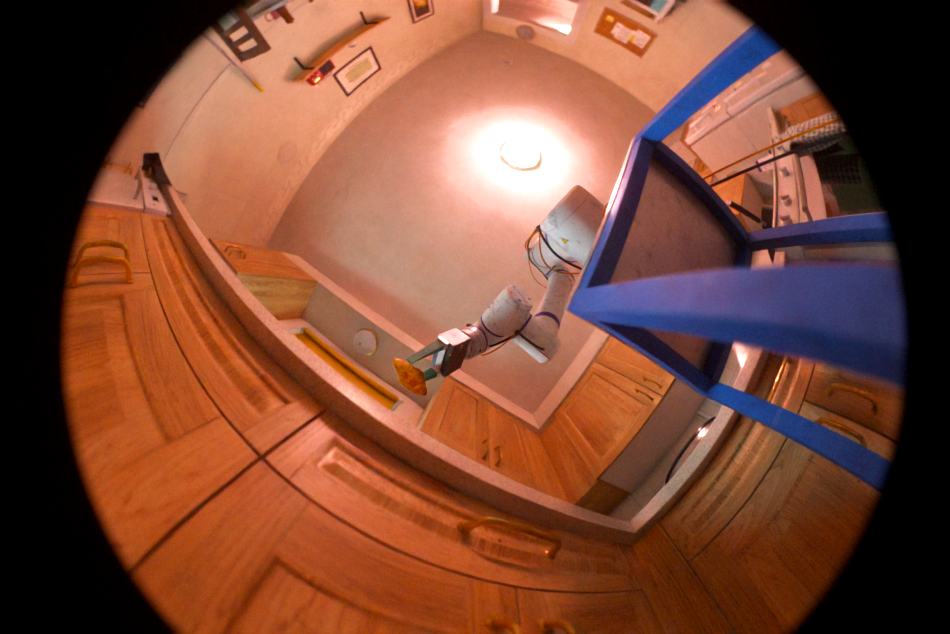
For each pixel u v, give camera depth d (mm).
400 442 307
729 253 316
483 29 1125
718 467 304
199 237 248
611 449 968
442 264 1741
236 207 1028
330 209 1626
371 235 1686
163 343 109
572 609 166
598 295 251
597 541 343
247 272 813
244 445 148
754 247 269
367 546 157
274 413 214
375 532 178
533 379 1900
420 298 1783
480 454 963
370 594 110
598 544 334
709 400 836
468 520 278
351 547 145
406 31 749
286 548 101
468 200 1654
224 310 254
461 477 317
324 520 153
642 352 343
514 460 1084
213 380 162
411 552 179
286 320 1353
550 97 1432
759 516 147
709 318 93
